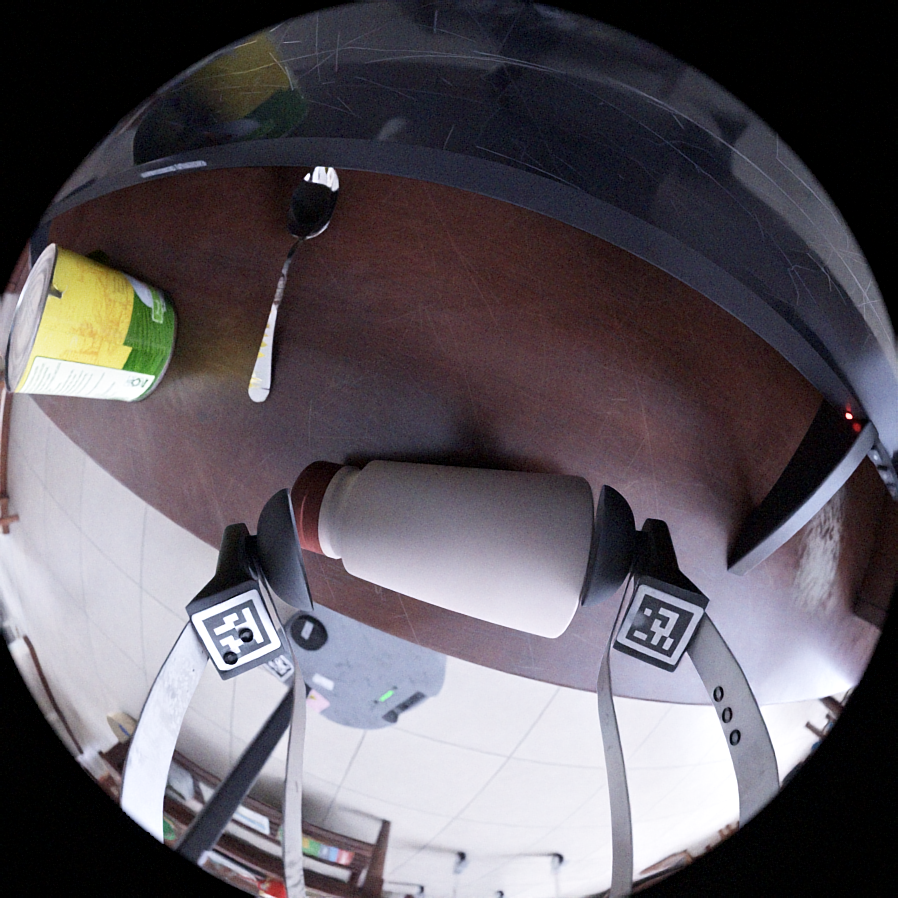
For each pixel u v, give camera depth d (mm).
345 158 92
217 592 69
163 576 793
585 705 741
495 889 848
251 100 57
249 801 705
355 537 118
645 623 75
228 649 69
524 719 753
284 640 603
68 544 832
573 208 87
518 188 88
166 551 786
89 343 105
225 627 69
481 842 804
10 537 911
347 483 131
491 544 106
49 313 72
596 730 745
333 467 137
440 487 119
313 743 799
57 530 835
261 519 97
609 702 53
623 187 68
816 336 68
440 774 781
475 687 753
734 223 56
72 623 870
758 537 139
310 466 137
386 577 119
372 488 122
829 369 75
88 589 835
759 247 57
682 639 68
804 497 112
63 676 946
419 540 112
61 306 79
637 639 76
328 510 125
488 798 781
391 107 63
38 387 87
